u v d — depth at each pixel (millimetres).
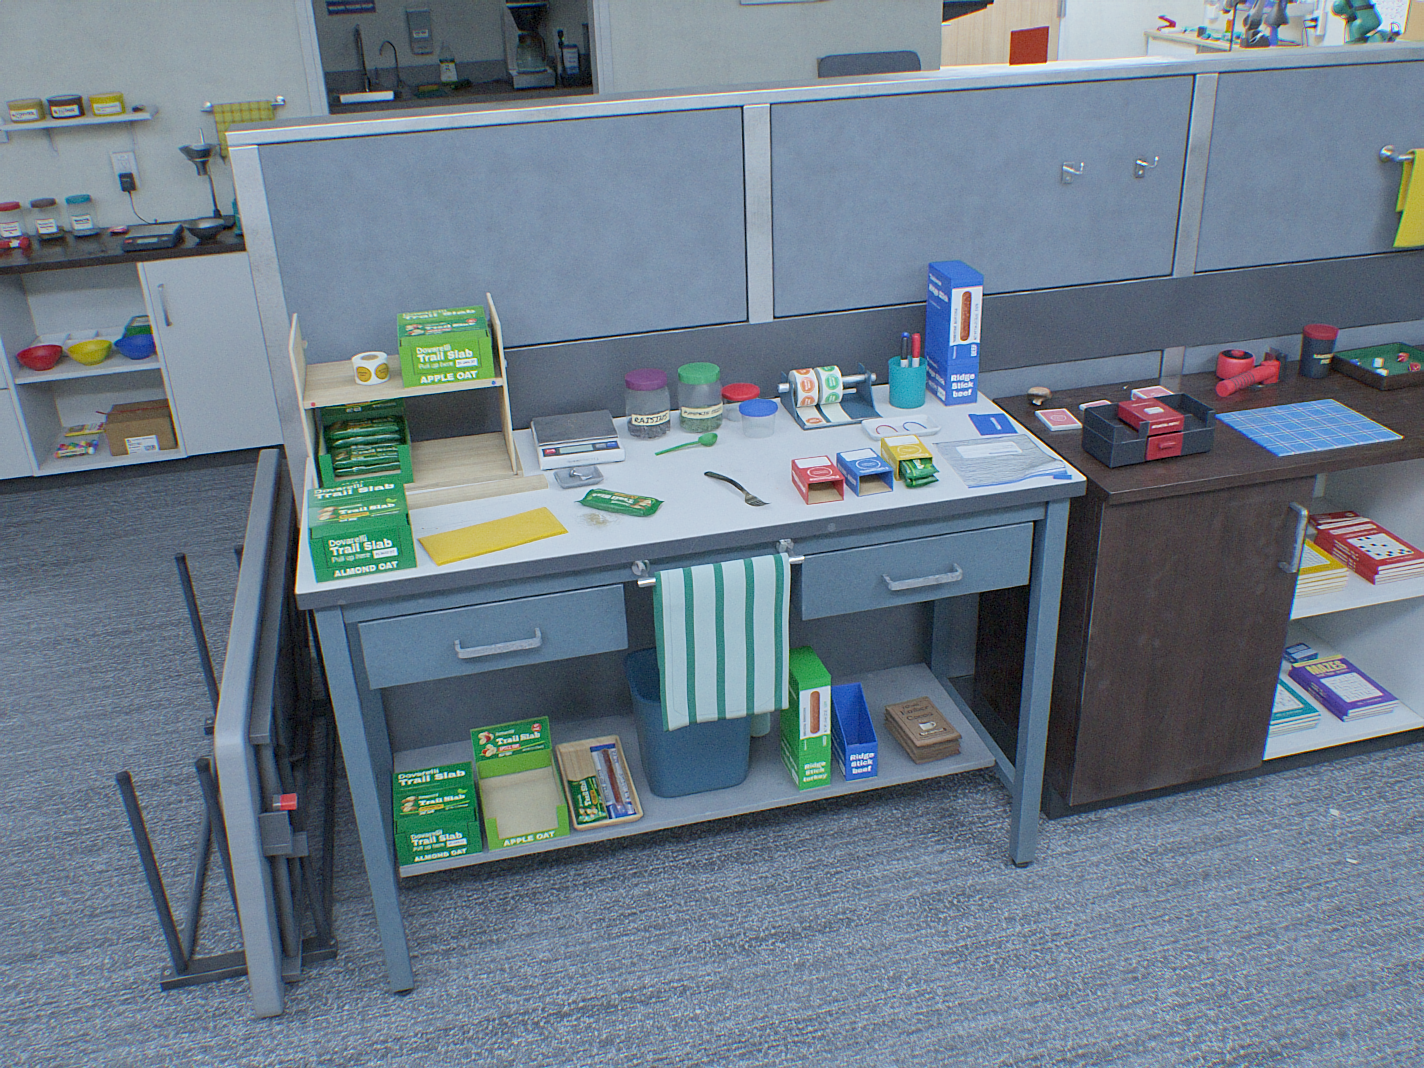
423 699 2696
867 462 2192
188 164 4446
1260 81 2558
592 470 2287
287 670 2856
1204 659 2540
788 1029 2254
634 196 2356
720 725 2470
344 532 1936
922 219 2510
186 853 2722
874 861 2632
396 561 1979
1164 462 2395
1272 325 2810
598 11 4549
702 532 2071
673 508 2153
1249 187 2654
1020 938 2426
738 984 2351
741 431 2441
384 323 2344
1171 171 2596
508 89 6399
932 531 2203
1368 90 2625
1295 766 2840
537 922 2509
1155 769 2637
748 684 2156
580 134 2285
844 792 2549
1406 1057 2143
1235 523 2412
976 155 2481
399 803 2422
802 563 2168
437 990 2361
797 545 2150
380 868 2212
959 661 2999
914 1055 2193
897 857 2640
